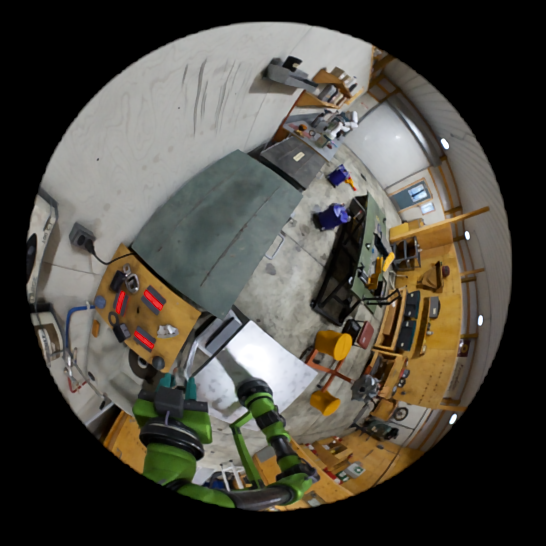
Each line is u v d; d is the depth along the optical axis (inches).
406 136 63.86
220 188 22.81
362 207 106.24
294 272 67.27
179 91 4.63
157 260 17.32
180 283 18.37
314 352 57.31
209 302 19.63
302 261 69.98
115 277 12.44
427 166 70.69
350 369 74.85
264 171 27.12
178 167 17.83
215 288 20.31
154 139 8.76
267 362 21.80
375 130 90.60
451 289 46.87
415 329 62.99
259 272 60.79
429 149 46.20
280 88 14.60
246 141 29.96
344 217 66.46
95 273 10.35
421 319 68.02
